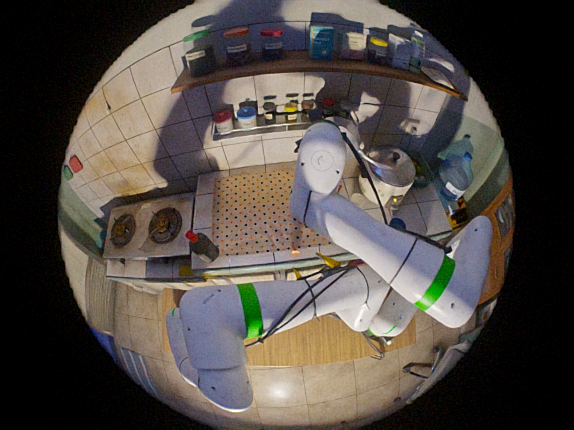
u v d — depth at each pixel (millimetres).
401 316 615
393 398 1070
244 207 1070
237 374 317
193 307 357
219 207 1073
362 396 1154
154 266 1080
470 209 1728
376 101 880
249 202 1083
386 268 384
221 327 349
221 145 1034
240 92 789
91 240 1460
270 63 567
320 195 462
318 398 1187
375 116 964
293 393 1223
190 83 535
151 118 789
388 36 555
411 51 517
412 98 848
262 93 810
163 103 742
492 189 1305
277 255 953
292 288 441
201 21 460
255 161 1176
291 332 830
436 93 793
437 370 806
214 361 306
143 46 448
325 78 769
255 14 487
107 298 1412
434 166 1384
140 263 1085
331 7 465
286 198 1089
